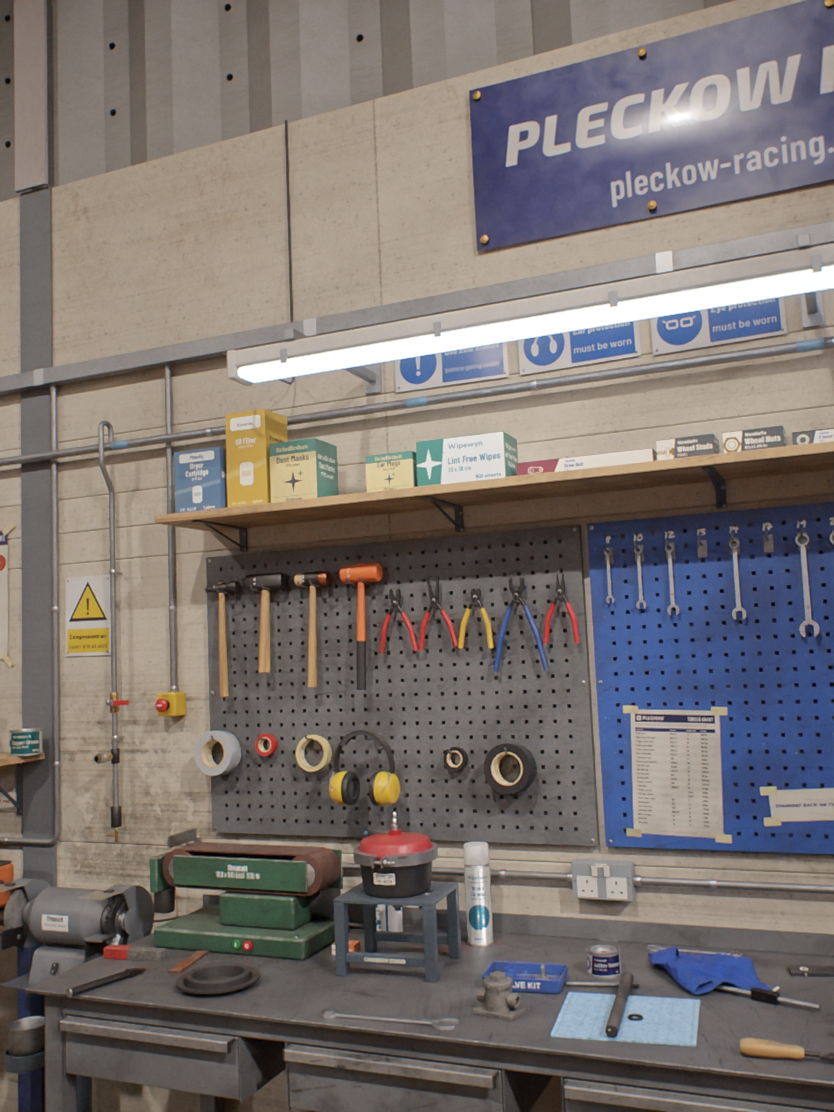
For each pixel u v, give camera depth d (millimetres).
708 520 2467
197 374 3121
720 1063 1755
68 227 3369
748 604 2417
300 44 3106
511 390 2660
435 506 2719
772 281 2028
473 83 2828
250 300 3065
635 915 2492
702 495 2501
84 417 3283
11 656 3327
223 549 3038
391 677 2765
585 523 2610
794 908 2353
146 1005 2192
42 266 3382
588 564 2600
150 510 3151
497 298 2695
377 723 2798
